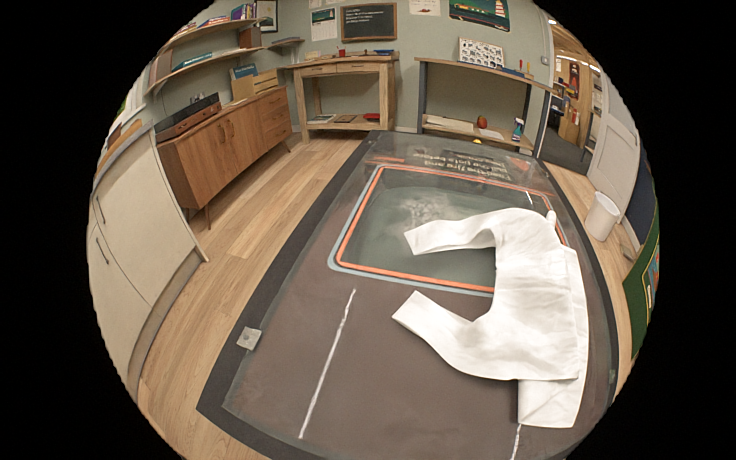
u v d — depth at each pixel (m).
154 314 0.829
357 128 2.155
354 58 1.622
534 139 2.032
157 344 0.776
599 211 1.168
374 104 2.312
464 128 1.846
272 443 0.166
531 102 1.769
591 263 0.321
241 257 1.228
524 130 2.012
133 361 0.578
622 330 0.704
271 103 1.670
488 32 1.404
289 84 2.296
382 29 1.675
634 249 1.151
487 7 1.164
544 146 2.619
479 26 1.388
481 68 1.327
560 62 2.789
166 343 0.796
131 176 0.574
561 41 2.218
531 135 2.016
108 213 0.459
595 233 1.258
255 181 1.849
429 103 2.159
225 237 1.352
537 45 1.264
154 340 0.787
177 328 0.871
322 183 1.749
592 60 1.555
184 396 0.626
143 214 0.699
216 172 1.318
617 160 1.309
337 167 1.931
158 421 0.432
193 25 0.562
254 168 2.043
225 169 1.396
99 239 0.403
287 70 2.165
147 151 0.634
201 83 1.201
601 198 1.265
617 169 1.340
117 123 0.546
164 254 0.864
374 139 0.671
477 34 1.466
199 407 0.177
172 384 0.648
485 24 1.344
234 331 0.262
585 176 2.061
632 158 0.974
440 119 1.919
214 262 1.200
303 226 0.406
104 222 0.428
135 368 0.574
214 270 1.157
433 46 1.707
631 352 0.539
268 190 1.724
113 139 0.473
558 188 0.511
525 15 1.016
